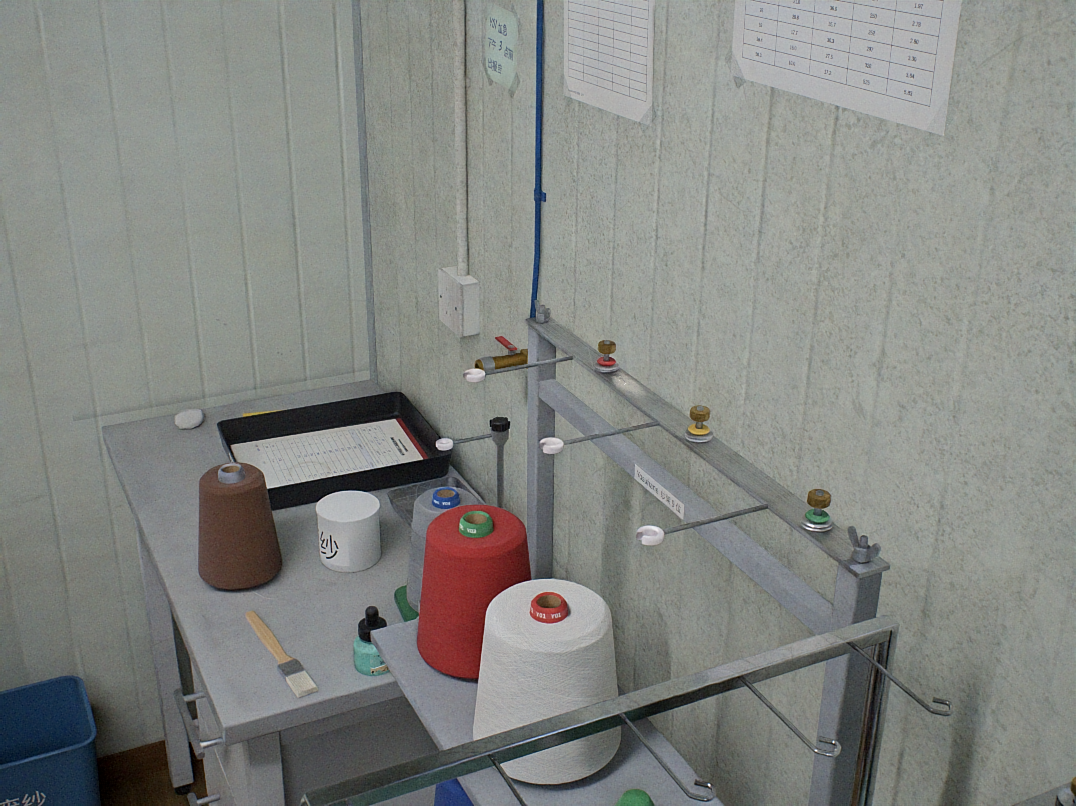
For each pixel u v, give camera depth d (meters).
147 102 2.108
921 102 1.018
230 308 2.307
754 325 1.287
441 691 1.350
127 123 2.107
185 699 1.815
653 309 1.466
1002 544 1.025
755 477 1.081
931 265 1.042
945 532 1.083
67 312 2.181
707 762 1.539
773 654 0.808
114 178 2.131
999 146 0.955
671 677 1.586
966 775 1.114
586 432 1.334
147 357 2.274
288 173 2.259
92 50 2.040
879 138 1.071
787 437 1.269
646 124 1.405
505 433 1.633
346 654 1.642
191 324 2.286
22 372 2.186
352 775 1.704
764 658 0.804
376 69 2.173
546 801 1.202
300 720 1.555
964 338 1.024
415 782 0.705
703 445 1.135
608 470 1.642
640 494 1.575
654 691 0.772
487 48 1.745
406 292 2.236
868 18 1.056
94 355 2.230
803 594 1.037
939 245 1.030
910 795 1.191
